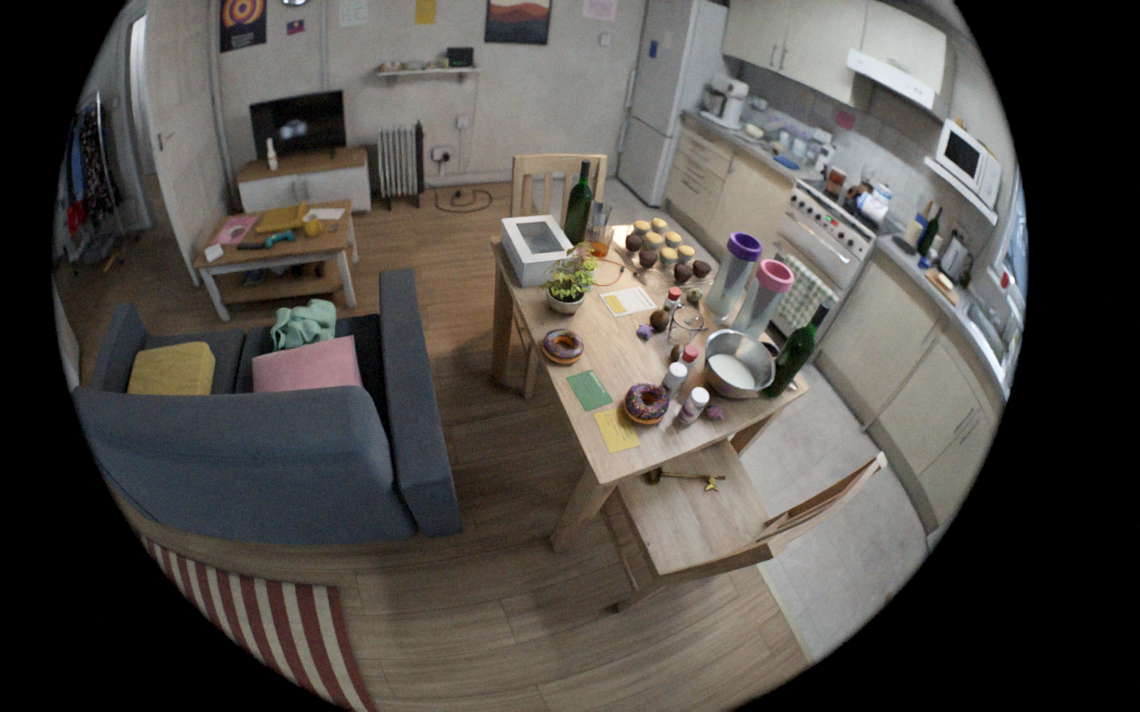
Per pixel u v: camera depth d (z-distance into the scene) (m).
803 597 0.887
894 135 1.644
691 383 0.935
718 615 0.914
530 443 1.541
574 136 3.435
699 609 0.950
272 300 1.987
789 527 0.628
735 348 0.972
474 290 2.282
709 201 2.748
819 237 1.745
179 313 1.737
